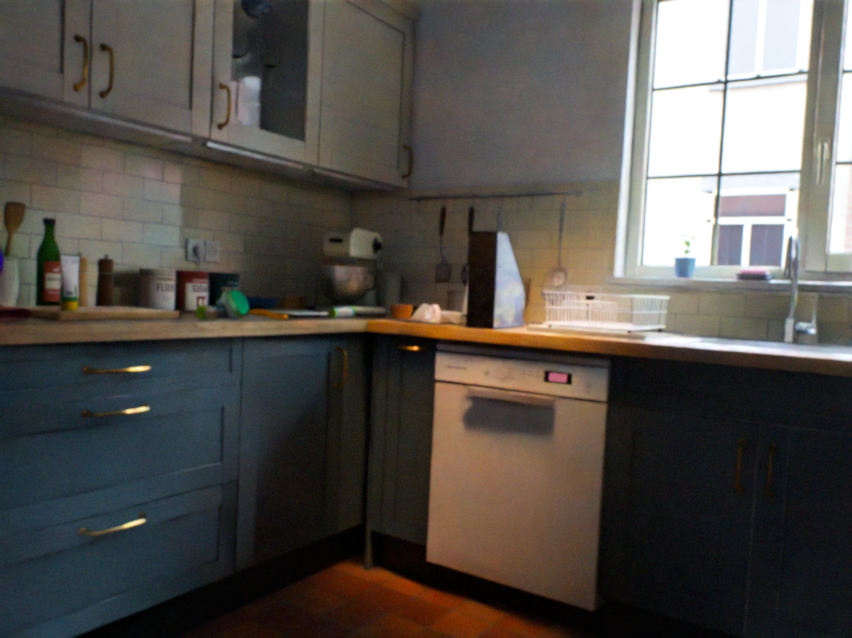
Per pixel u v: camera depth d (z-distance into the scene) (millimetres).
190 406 1939
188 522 1969
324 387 2403
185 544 1966
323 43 2630
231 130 2302
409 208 3131
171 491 1906
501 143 2885
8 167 2043
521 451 2197
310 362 2337
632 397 2014
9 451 1554
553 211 2753
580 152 2699
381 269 3009
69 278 1761
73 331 1607
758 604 1839
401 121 3063
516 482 2208
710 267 2525
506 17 2864
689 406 1928
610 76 2630
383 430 2509
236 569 2118
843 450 1728
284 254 2979
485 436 2267
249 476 2136
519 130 2839
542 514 2161
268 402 2191
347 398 2496
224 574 2080
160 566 1902
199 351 1961
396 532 2484
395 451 2481
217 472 2033
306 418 2339
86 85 1890
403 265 3153
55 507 1641
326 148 2682
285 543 2285
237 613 2186
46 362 1609
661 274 2621
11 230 1900
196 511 1989
